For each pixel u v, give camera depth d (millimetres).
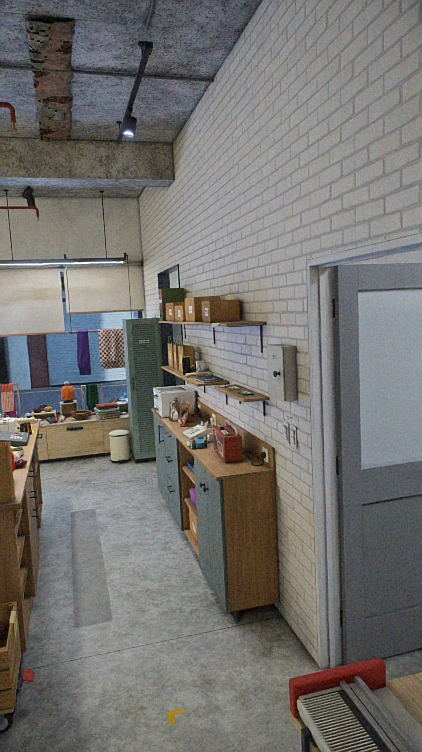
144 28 3057
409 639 2863
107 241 7431
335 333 2599
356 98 2045
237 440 3338
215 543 3297
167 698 2621
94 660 2935
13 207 5684
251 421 3539
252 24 2989
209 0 2814
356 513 2690
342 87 2139
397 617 2826
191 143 4473
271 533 3209
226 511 3119
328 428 2636
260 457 3366
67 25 2951
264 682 2698
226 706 2549
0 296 7115
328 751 1266
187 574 3834
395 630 2831
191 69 3600
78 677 2805
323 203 2362
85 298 7399
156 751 2311
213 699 2599
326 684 1479
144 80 3734
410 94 1742
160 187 5908
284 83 2649
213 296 3920
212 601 3464
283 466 3050
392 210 1878
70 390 7259
